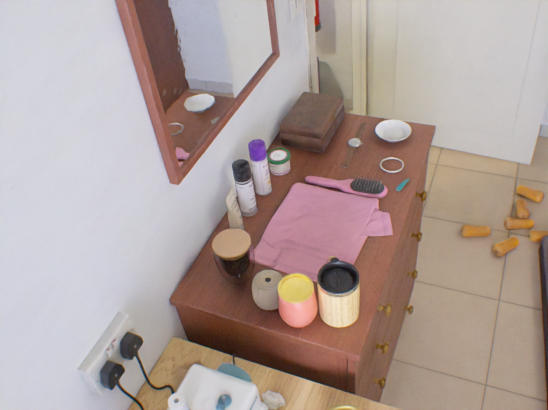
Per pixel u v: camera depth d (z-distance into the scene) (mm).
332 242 1364
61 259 936
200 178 1343
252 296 1281
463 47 2511
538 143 2881
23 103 795
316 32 3067
